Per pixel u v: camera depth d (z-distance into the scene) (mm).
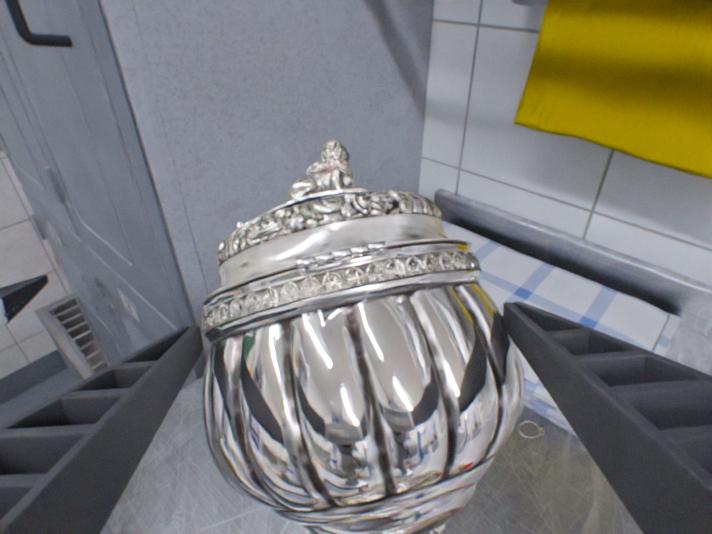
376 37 548
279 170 518
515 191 646
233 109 442
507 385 105
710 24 367
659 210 527
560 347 89
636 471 64
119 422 78
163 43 369
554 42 455
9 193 1327
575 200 592
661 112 416
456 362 98
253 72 442
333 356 95
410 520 102
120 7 336
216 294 112
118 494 76
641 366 84
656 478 59
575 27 435
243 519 374
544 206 625
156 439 436
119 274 596
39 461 74
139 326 656
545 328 109
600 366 84
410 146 695
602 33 422
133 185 402
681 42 384
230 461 102
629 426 65
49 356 1613
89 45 334
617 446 68
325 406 92
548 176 602
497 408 101
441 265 108
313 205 110
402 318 99
